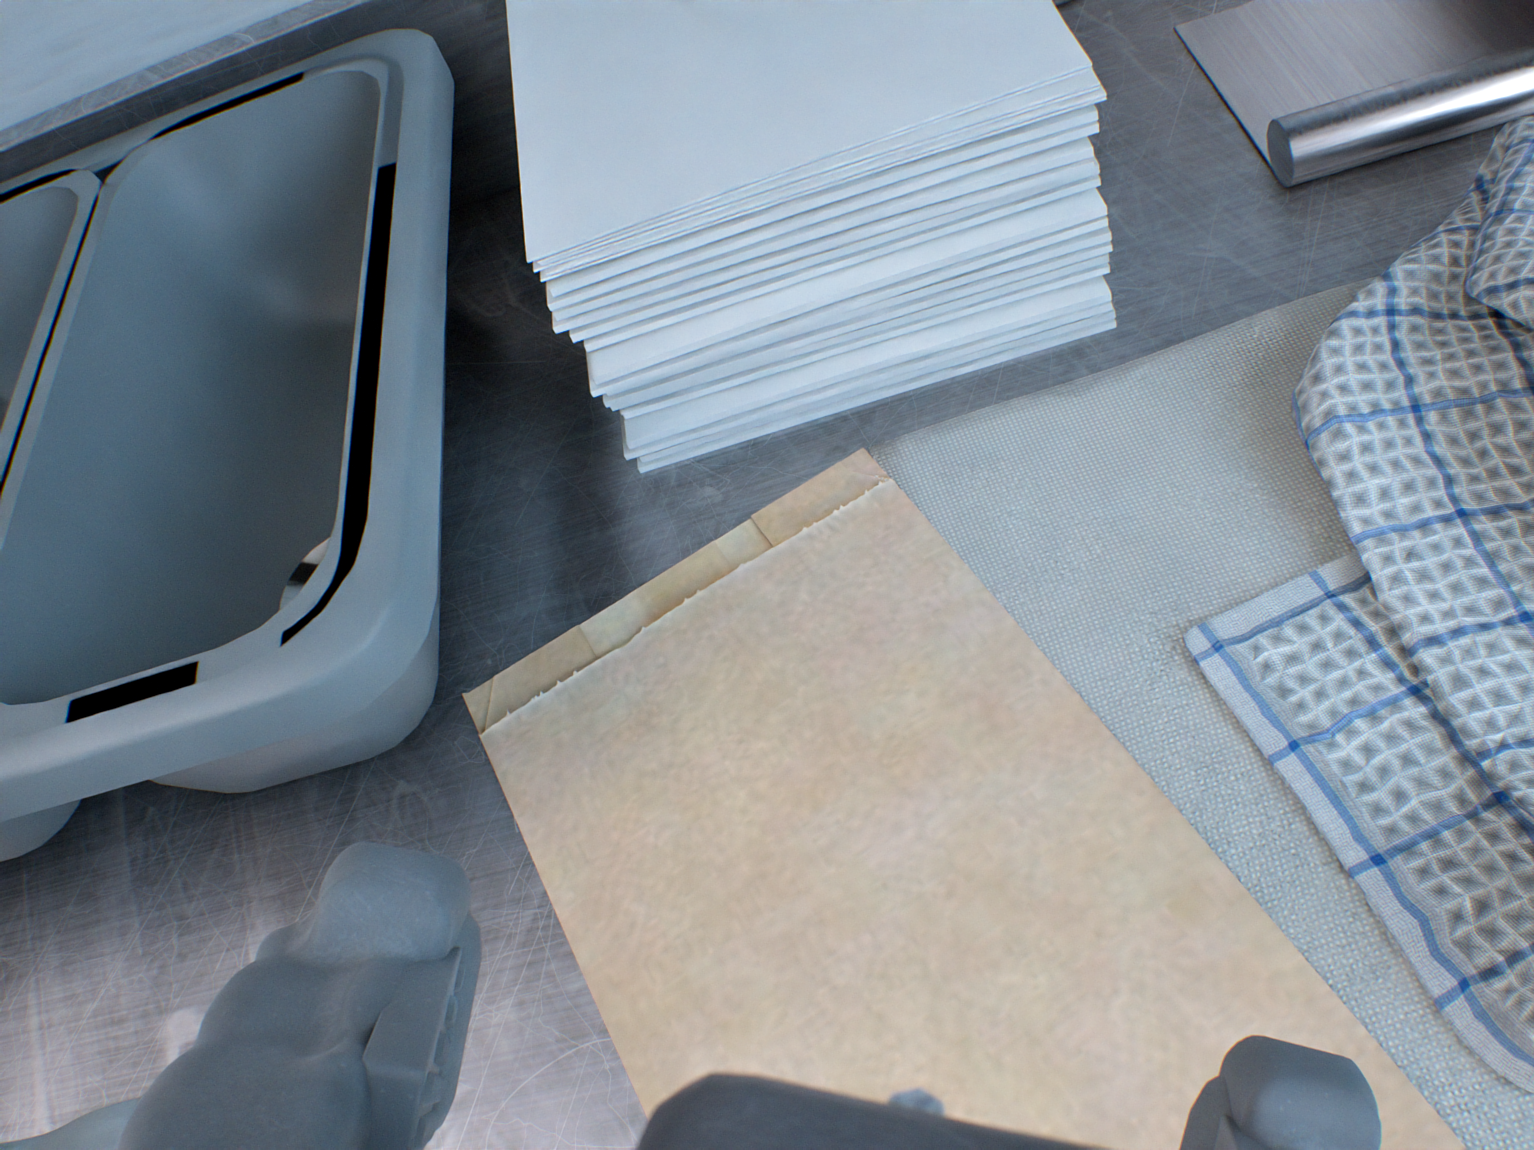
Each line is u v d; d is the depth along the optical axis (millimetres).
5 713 303
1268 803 301
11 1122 346
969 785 319
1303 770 300
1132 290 409
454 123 515
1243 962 280
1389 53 439
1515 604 304
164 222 465
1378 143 399
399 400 328
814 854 319
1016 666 338
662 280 363
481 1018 326
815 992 300
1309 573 330
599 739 361
